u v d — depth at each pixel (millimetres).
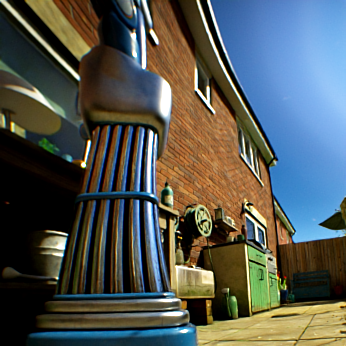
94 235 625
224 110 4299
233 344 1067
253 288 2811
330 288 6540
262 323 1858
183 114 2754
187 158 2802
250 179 5406
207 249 2918
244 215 4667
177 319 618
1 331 918
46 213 1149
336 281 6479
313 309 2942
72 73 1396
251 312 2687
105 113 644
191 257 2723
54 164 783
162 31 2414
